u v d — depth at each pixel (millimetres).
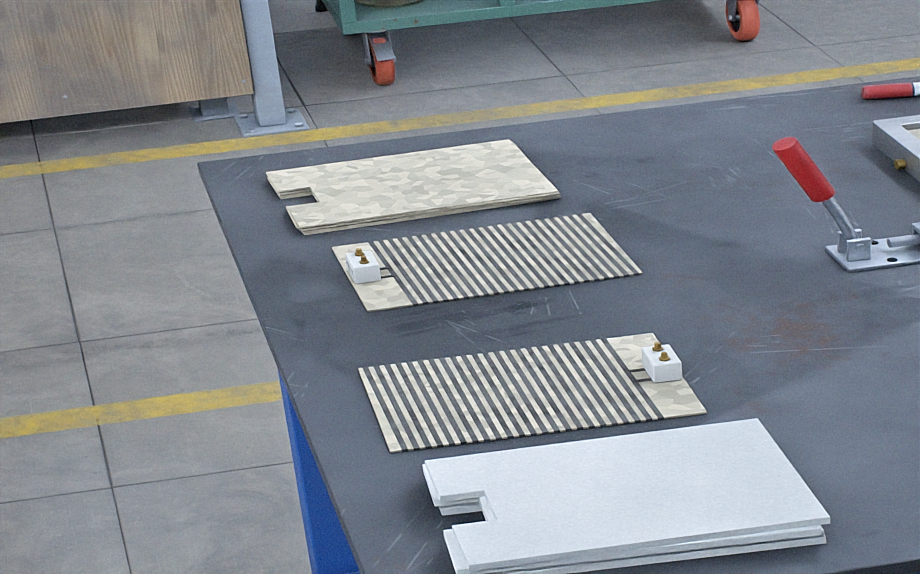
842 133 2243
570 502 1556
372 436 1711
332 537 2455
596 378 1773
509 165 2187
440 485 1588
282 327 1899
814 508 1530
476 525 1534
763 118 2295
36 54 4100
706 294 1912
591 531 1519
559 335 1854
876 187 2109
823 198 1907
